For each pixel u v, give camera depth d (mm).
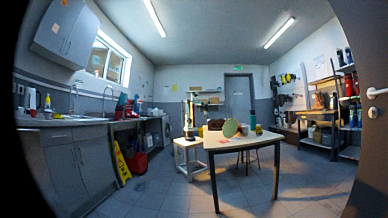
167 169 1546
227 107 3978
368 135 269
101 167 598
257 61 3923
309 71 2370
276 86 3572
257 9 1631
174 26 1892
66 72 550
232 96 4084
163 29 1914
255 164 1765
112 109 1494
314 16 1616
